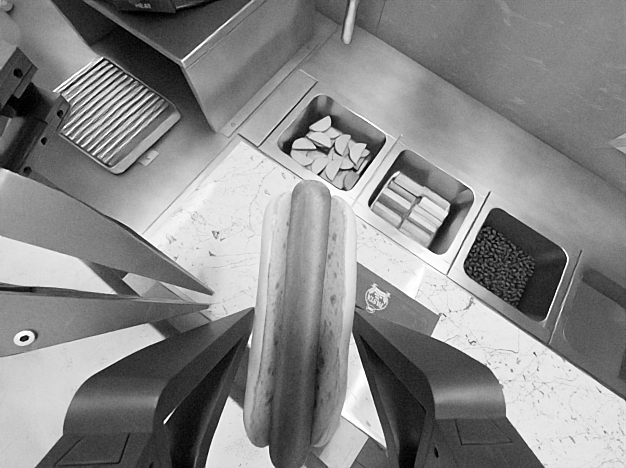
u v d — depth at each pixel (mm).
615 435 367
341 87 473
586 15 337
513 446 58
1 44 91
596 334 443
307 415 111
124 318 93
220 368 105
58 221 84
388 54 506
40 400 292
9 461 276
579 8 336
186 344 83
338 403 115
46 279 324
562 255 438
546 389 373
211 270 364
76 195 392
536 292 443
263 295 117
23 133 108
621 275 433
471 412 64
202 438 83
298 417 108
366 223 411
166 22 321
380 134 462
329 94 462
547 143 495
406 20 463
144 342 318
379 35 512
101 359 308
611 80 373
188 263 363
